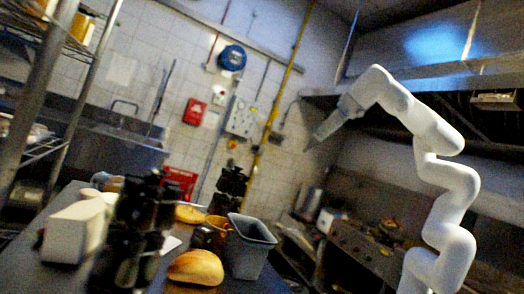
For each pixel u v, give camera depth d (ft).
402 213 8.925
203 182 10.149
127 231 2.160
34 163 6.401
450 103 6.398
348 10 11.337
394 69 9.110
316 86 12.173
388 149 10.699
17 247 2.027
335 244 7.422
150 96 9.356
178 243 2.961
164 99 9.561
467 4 7.470
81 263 2.101
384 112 10.618
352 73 11.017
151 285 2.133
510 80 4.809
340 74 12.654
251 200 11.479
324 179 12.983
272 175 11.763
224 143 10.686
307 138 12.297
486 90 5.178
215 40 9.943
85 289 1.853
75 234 2.001
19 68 7.785
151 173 2.034
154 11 9.087
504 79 4.898
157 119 9.542
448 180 2.685
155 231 2.170
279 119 11.584
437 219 2.760
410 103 2.264
